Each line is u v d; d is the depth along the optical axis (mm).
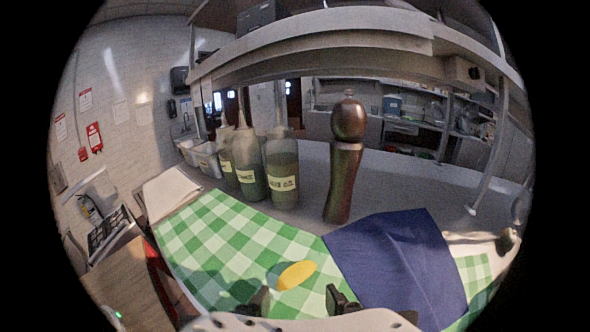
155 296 67
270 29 215
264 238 224
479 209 122
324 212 253
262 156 573
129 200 842
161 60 912
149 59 760
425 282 83
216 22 428
